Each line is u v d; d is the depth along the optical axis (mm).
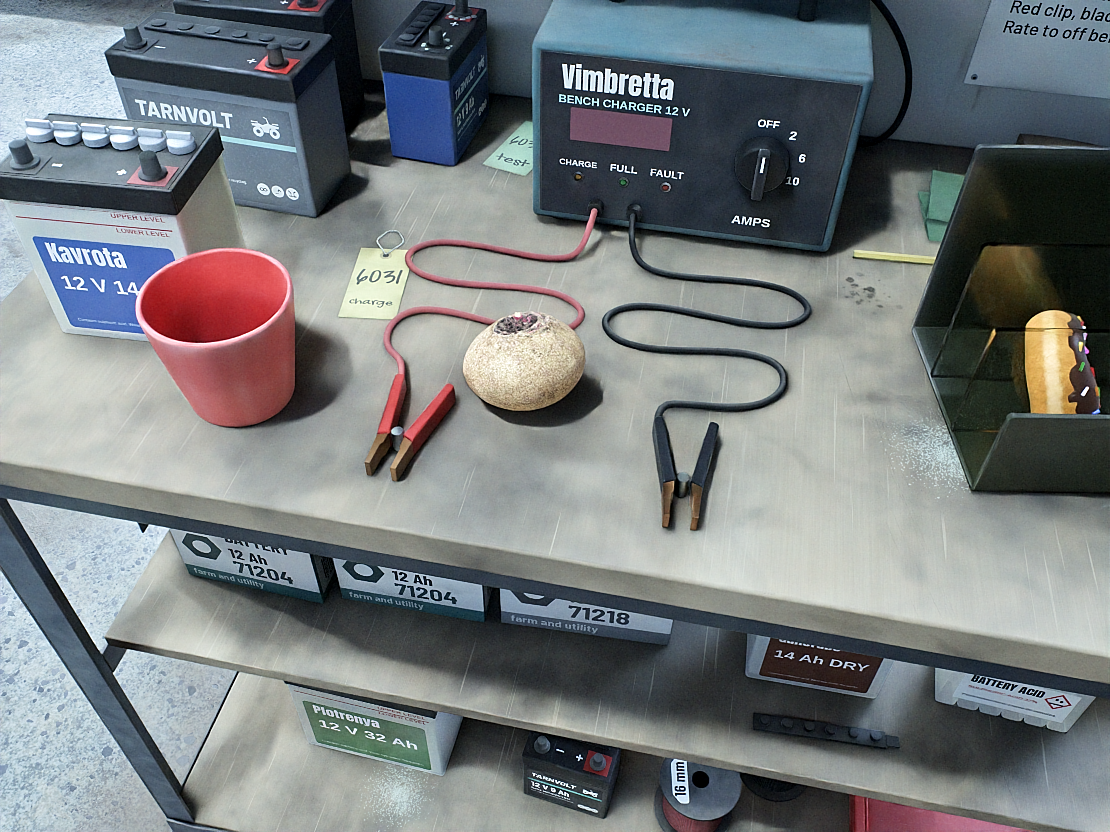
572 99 808
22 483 712
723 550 649
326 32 931
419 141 961
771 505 676
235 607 1059
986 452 706
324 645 1028
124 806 1425
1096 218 723
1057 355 646
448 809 1258
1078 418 628
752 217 852
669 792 1191
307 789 1274
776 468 700
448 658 1019
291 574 1035
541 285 843
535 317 713
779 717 974
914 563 644
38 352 775
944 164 989
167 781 1157
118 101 2863
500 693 992
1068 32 909
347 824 1243
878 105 995
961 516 672
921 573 638
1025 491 681
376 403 740
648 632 1020
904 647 661
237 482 684
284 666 1010
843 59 765
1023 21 910
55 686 1557
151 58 829
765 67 759
